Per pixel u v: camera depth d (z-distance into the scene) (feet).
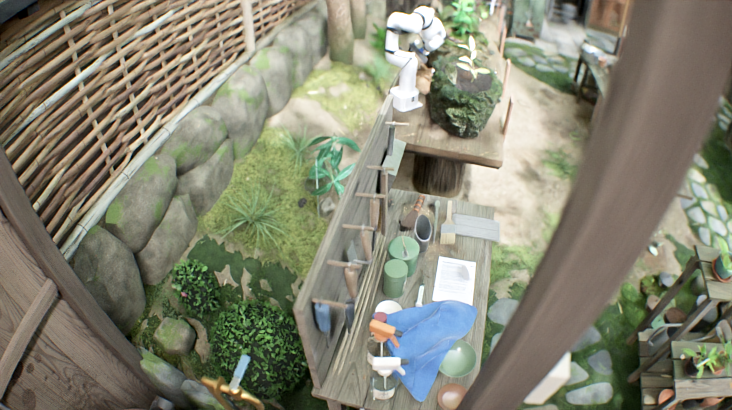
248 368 4.614
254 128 7.510
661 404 4.268
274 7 8.279
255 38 7.905
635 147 0.894
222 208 6.563
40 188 3.542
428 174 8.347
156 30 4.959
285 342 4.910
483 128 6.600
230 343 4.671
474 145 6.299
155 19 4.841
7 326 2.352
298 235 7.140
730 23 0.576
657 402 4.707
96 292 4.172
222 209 6.538
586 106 12.059
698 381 3.942
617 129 0.952
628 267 1.171
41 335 2.813
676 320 6.114
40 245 2.645
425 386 3.484
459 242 4.747
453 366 3.625
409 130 6.530
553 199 8.802
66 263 3.002
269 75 7.990
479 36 7.458
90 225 4.321
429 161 8.135
